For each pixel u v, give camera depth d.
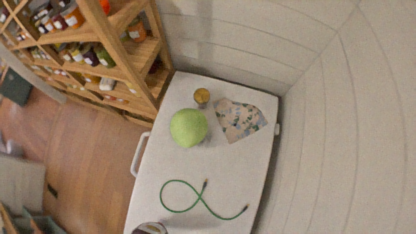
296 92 0.729
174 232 0.581
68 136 1.524
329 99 0.434
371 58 0.235
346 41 0.343
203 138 0.671
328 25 0.389
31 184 1.025
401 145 0.130
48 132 1.516
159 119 0.737
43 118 1.576
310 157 0.475
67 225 1.150
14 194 0.644
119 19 0.359
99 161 1.464
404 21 0.085
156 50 0.666
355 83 0.305
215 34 0.633
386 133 0.179
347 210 0.227
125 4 0.384
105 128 1.581
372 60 0.231
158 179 0.654
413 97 0.105
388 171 0.150
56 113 1.611
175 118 0.623
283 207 0.533
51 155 1.422
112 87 0.843
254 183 0.660
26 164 0.971
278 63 0.683
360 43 0.274
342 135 0.336
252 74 0.829
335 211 0.265
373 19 0.196
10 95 1.133
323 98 0.473
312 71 0.585
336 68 0.406
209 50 0.744
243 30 0.570
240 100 0.777
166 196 0.632
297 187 0.493
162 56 0.796
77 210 1.249
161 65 0.913
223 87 0.796
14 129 1.458
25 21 0.235
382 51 0.189
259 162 0.689
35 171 1.140
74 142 1.507
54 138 1.499
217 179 0.663
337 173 0.314
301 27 0.455
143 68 0.609
